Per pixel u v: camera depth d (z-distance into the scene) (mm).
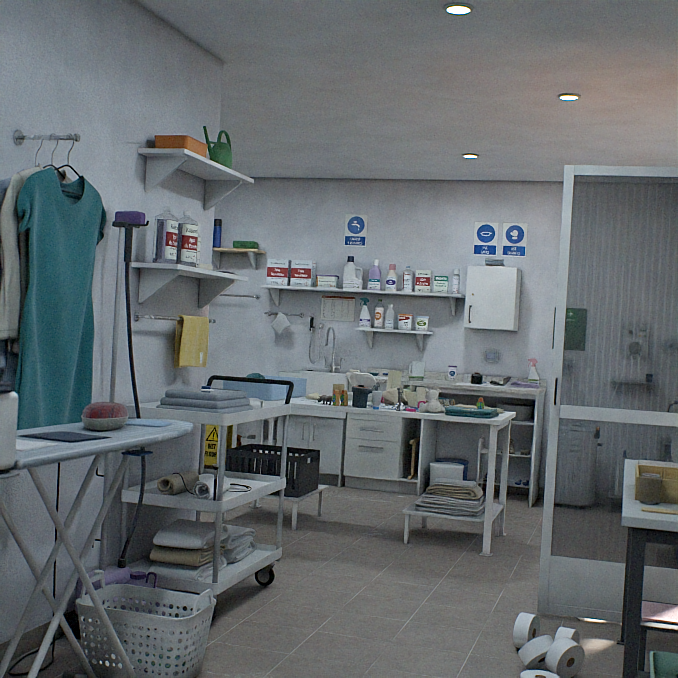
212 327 8865
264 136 6857
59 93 3608
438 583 5005
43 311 3254
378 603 4566
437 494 5913
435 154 7150
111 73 3951
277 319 8556
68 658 3577
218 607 4345
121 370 4175
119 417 3136
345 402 6013
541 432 7961
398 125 6237
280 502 4761
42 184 3171
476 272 7889
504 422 5831
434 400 5903
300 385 6624
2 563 3443
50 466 3699
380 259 8427
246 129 6650
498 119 5897
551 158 7032
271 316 8705
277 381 4840
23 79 3393
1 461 2296
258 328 8739
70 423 3462
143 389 4376
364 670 3643
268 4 4044
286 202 8676
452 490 5901
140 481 4399
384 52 4637
